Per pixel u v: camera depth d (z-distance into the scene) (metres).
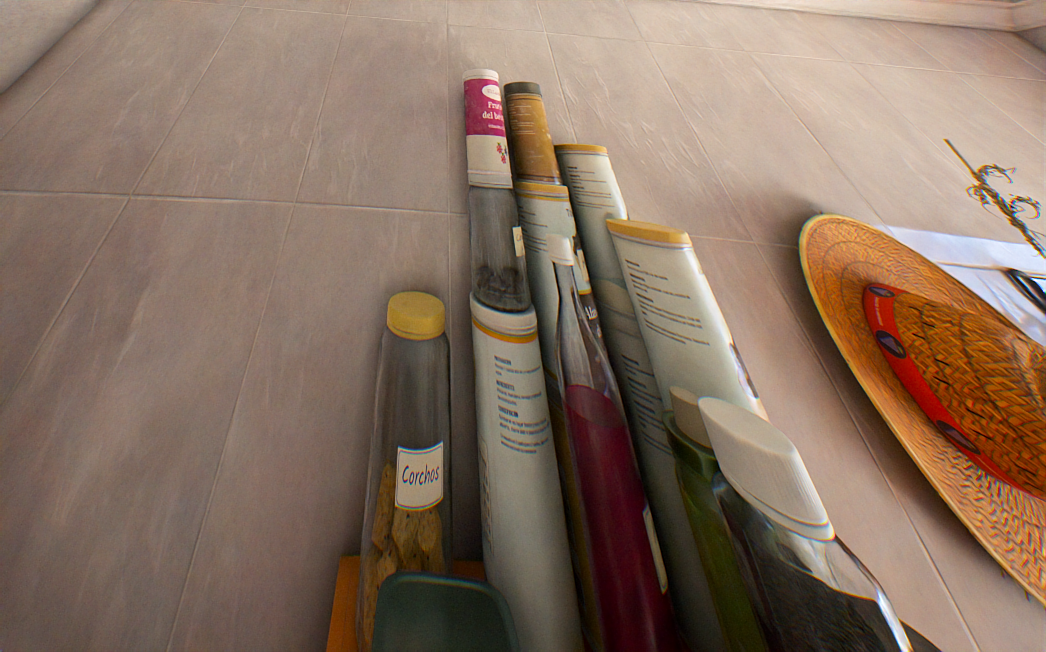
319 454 0.362
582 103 0.668
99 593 0.308
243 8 0.762
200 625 0.302
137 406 0.374
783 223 0.555
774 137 0.658
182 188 0.512
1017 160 0.676
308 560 0.324
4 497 0.335
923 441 0.396
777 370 0.439
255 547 0.326
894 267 0.512
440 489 0.299
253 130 0.577
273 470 0.354
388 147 0.576
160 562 0.319
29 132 0.551
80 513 0.332
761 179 0.600
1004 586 0.353
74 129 0.558
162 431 0.365
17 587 0.308
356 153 0.565
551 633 0.255
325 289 0.447
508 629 0.238
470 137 0.517
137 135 0.558
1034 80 0.826
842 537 0.362
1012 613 0.343
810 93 0.738
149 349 0.402
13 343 0.399
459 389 0.400
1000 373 0.375
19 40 0.606
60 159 0.527
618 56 0.760
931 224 0.578
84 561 0.317
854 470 0.392
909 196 0.606
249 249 0.468
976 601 0.346
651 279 0.348
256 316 0.425
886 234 0.533
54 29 0.660
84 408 0.372
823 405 0.423
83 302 0.424
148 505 0.337
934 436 0.403
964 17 0.930
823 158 0.638
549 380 0.369
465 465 0.366
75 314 0.417
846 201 0.589
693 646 0.282
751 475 0.202
